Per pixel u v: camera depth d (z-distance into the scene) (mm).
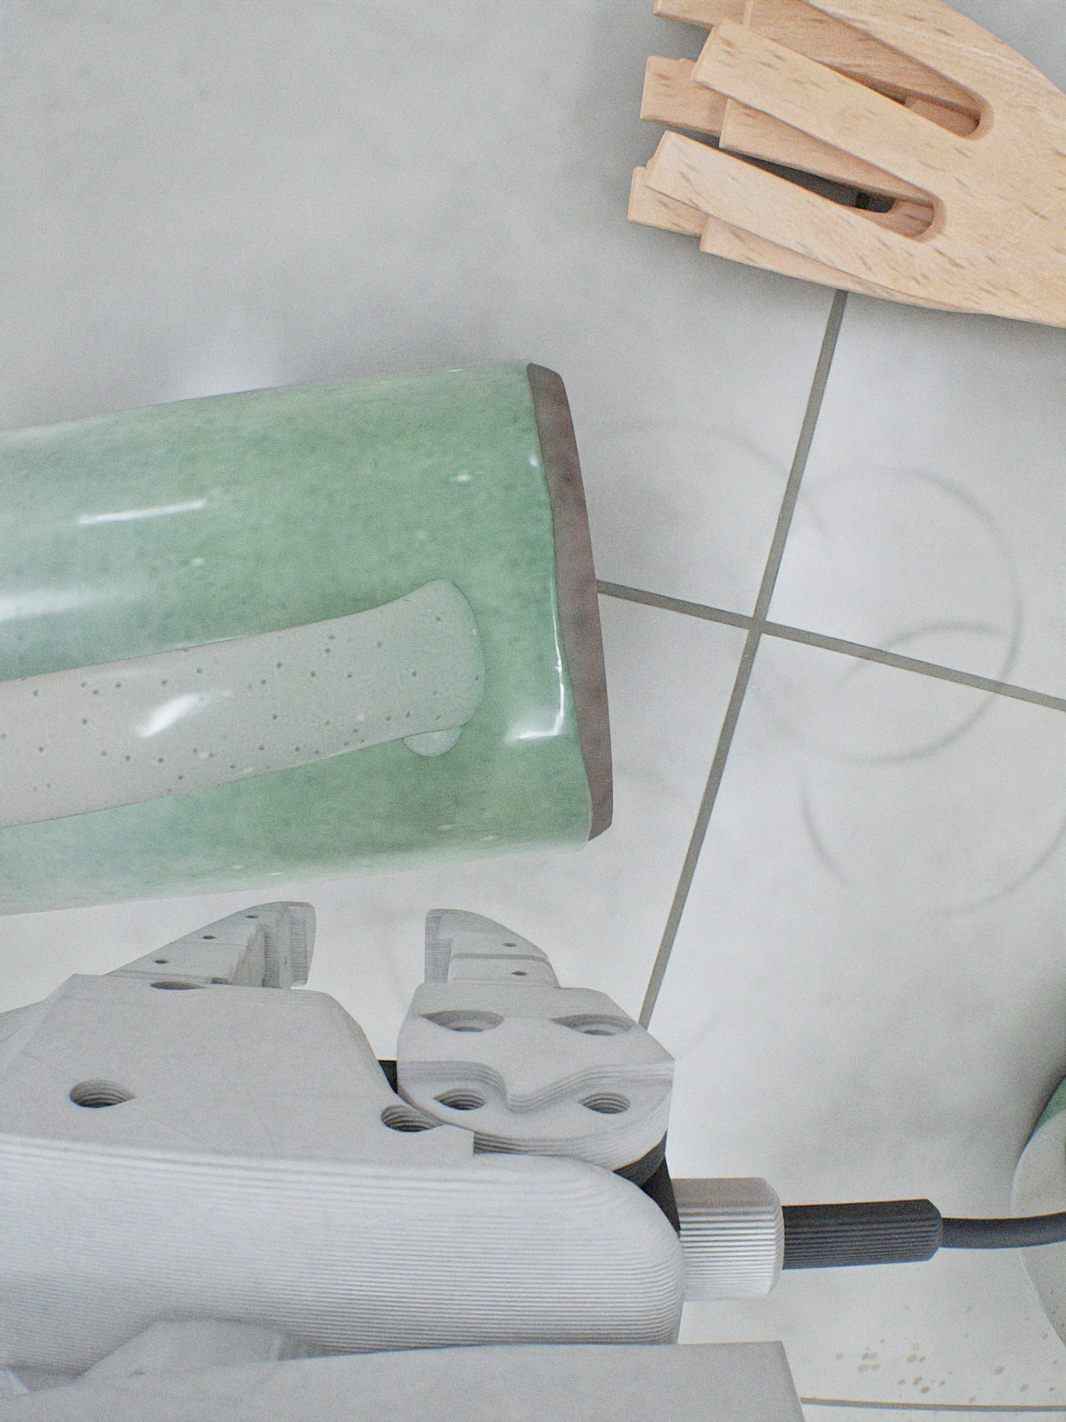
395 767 170
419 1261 70
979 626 252
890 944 267
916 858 263
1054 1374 302
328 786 171
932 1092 277
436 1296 71
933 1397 301
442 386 178
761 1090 274
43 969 262
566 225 231
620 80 224
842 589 249
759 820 259
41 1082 76
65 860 176
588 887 261
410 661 153
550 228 231
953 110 209
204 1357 67
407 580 163
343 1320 71
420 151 226
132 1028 85
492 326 235
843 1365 296
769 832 260
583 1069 85
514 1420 60
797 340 237
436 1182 70
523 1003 98
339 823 176
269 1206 69
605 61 223
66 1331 71
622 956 265
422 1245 70
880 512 246
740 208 195
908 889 265
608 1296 71
